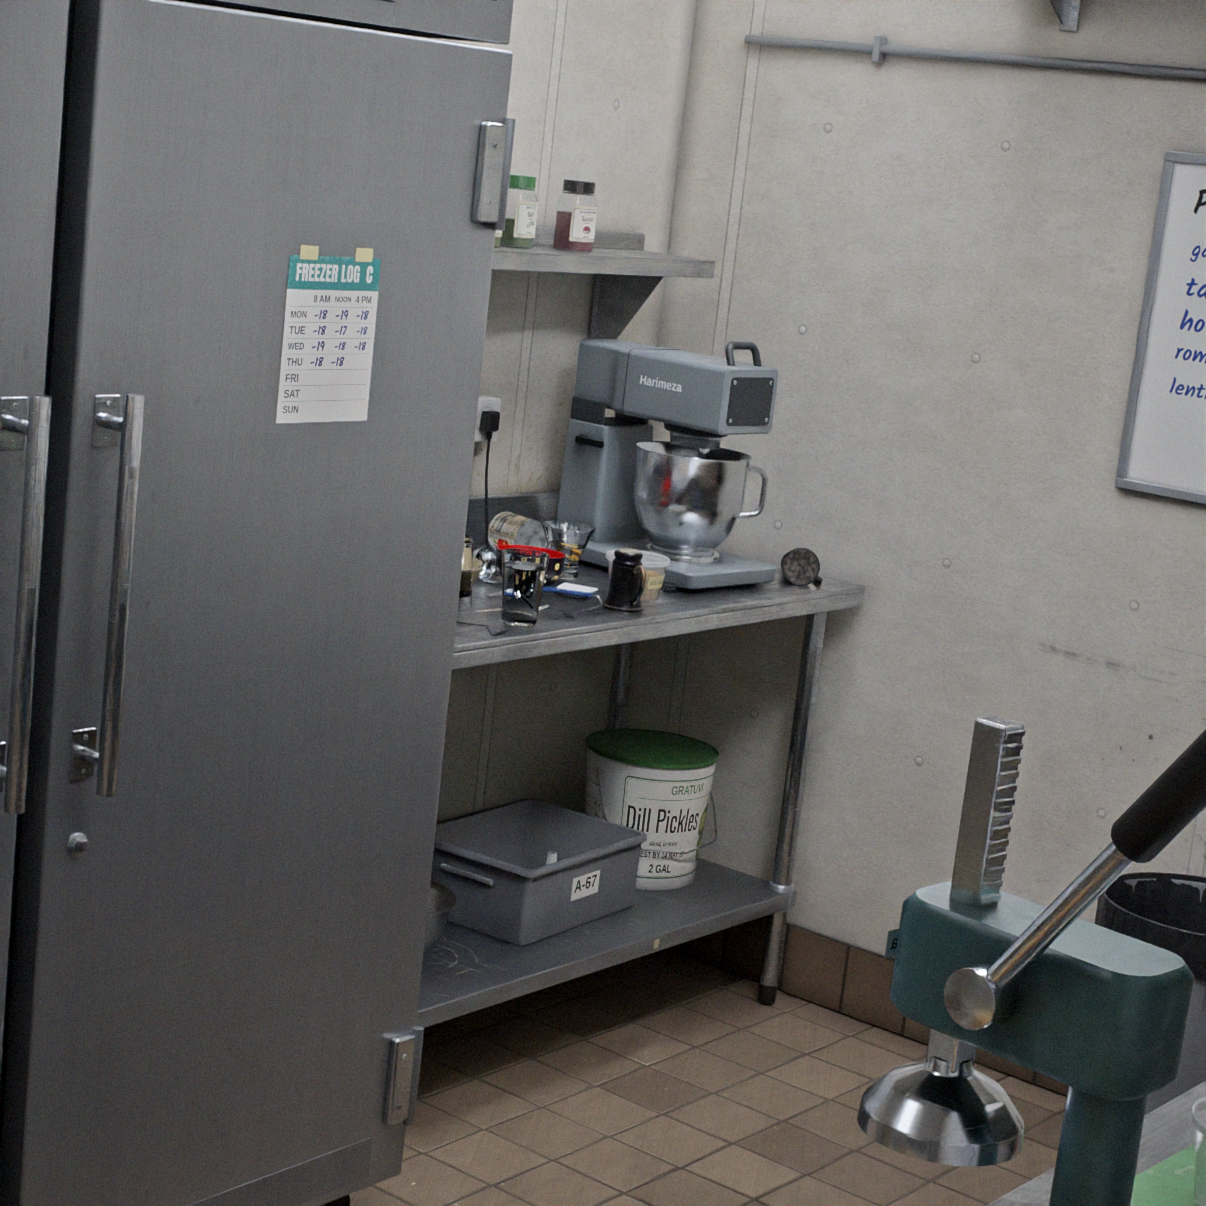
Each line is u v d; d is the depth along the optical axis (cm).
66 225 282.3
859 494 479.5
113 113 279.6
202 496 303.3
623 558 421.8
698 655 508.2
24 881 298.2
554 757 510.1
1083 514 448.9
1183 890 433.9
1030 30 447.1
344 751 334.5
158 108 284.7
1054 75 444.9
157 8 281.5
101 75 277.1
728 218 493.7
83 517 288.8
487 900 440.1
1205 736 116.4
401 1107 358.7
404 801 346.9
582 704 514.0
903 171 466.8
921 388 468.5
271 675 319.9
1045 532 454.2
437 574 342.2
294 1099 341.6
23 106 269.5
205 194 293.3
